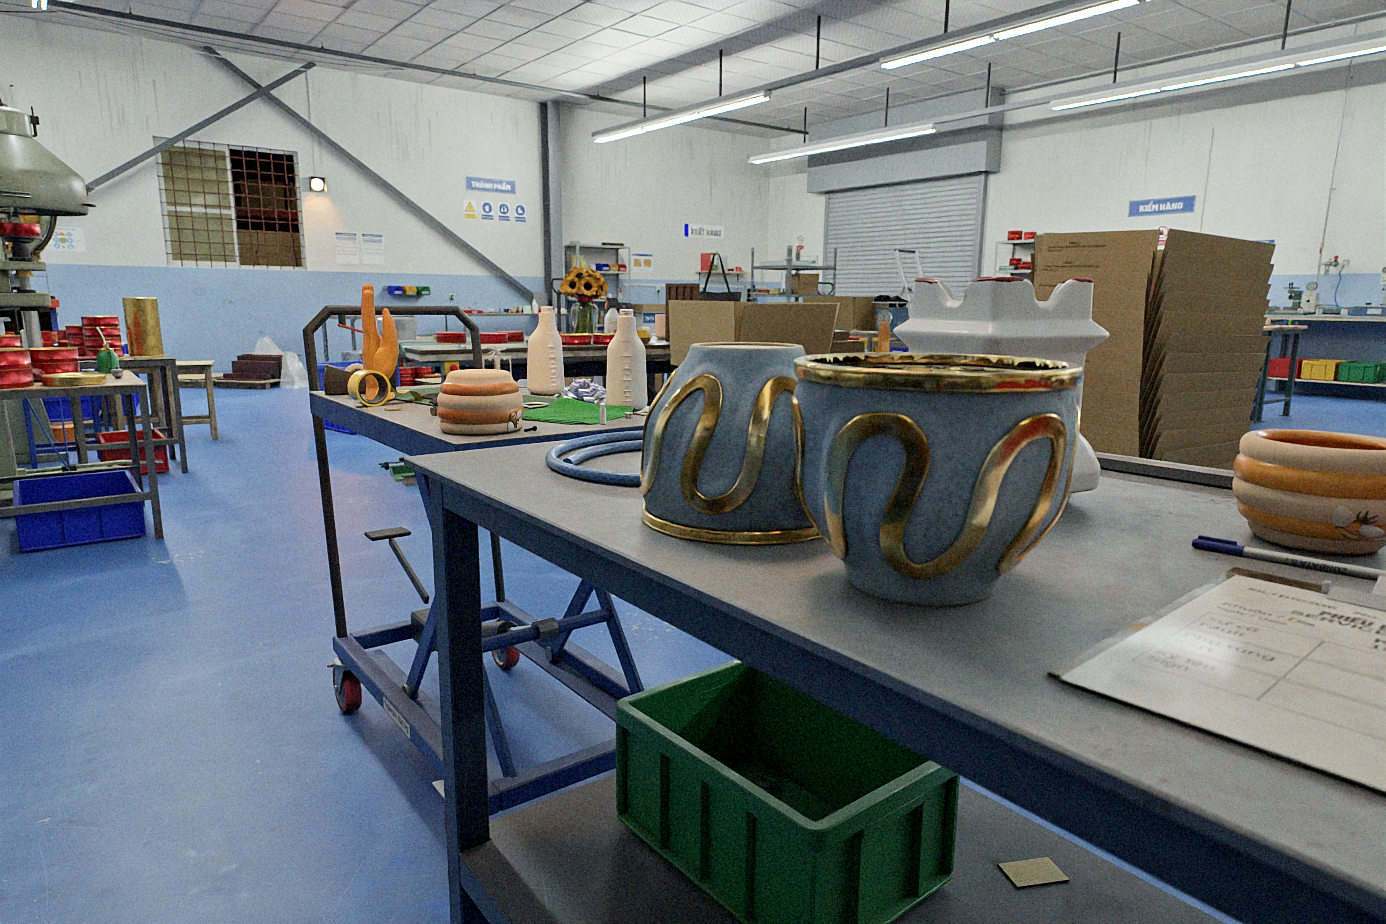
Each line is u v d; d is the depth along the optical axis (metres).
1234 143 10.056
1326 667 0.529
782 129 14.569
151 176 10.427
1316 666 0.530
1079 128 11.460
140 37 10.161
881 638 0.576
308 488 4.584
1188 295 3.374
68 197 4.006
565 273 13.907
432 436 1.380
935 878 1.192
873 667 0.535
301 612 2.811
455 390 1.375
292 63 11.140
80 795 1.793
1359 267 9.258
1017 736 0.458
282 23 9.543
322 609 2.839
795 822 1.011
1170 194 10.657
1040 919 1.143
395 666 2.043
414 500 4.338
